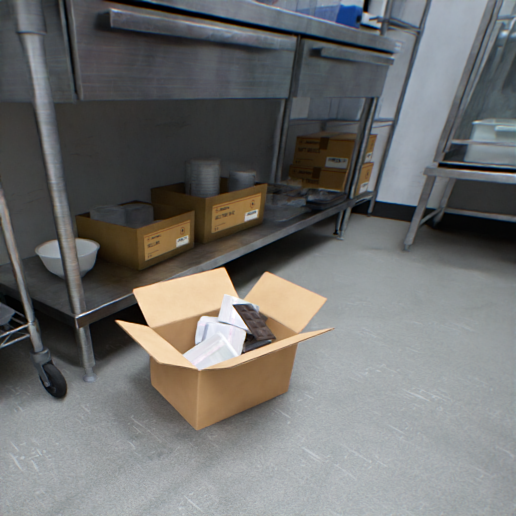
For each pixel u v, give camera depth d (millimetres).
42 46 697
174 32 816
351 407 1053
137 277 1209
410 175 2454
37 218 1373
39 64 705
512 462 897
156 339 939
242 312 1011
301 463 893
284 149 2227
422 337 1357
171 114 1634
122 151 1526
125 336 1358
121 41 773
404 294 1647
